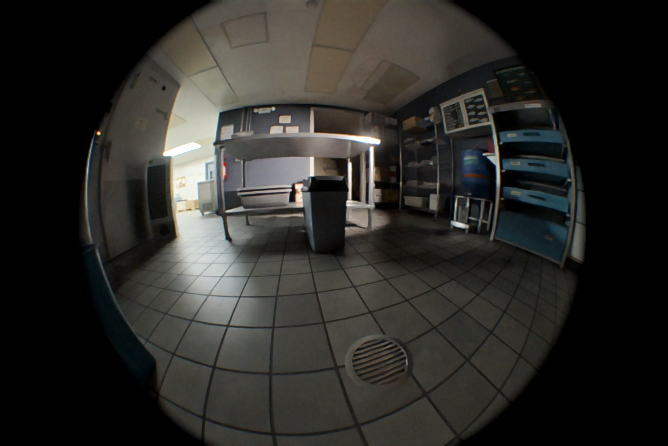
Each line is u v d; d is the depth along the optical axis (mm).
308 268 717
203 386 105
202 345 217
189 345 194
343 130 4239
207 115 2038
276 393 159
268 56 1041
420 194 2534
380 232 1334
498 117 612
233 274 611
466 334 239
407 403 121
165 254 682
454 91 1168
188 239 1067
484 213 1296
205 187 2713
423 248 914
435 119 1528
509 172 701
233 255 822
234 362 208
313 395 167
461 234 1172
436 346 245
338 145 1311
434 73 1139
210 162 4987
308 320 393
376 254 867
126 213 517
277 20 439
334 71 1551
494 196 1115
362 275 647
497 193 811
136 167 584
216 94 1489
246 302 441
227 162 2498
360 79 1741
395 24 470
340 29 684
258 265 724
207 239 1102
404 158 2831
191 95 1165
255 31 517
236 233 1319
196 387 91
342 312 428
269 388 168
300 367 236
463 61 595
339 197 873
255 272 652
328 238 914
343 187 865
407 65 1173
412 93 1876
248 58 961
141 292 256
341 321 390
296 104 2540
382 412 115
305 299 491
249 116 2363
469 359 160
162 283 389
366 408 131
